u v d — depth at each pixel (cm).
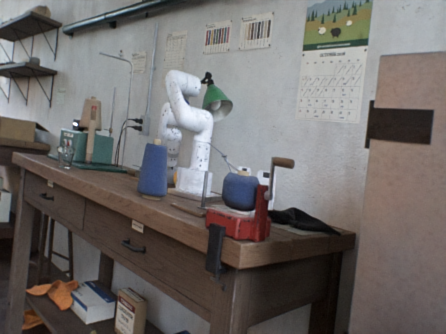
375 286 60.7
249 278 93.1
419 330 55.7
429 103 56.8
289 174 159.0
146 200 121.0
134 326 176.4
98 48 295.9
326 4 151.3
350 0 143.9
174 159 178.7
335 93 145.8
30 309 213.5
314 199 149.7
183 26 218.8
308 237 107.3
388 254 59.6
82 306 194.2
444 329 53.5
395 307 58.4
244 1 184.8
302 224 115.5
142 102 244.8
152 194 123.5
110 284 250.8
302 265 116.6
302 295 118.5
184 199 139.8
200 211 112.3
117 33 275.3
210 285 95.8
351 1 143.6
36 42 403.1
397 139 59.5
